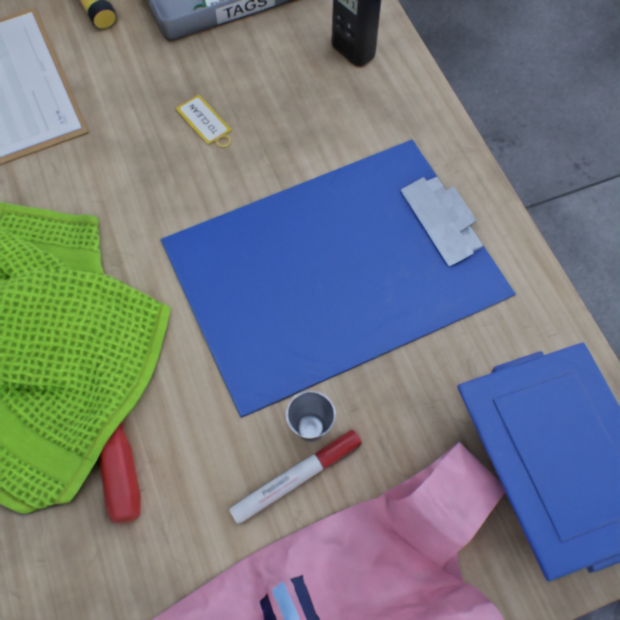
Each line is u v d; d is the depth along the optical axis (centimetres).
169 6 94.8
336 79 89.6
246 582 64.9
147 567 65.9
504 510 67.6
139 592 65.0
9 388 73.0
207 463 69.8
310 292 77.0
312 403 69.4
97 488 69.0
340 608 63.0
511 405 63.8
